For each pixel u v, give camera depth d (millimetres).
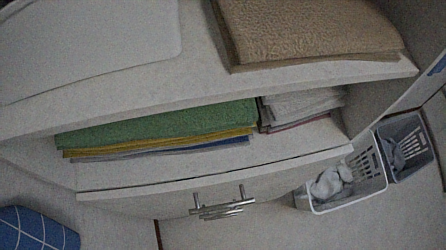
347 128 444
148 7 150
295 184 725
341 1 228
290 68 211
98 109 194
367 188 1039
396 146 1211
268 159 427
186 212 875
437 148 1226
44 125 188
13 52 136
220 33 230
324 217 1122
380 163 944
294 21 205
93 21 146
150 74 209
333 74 209
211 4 248
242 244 1080
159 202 528
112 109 194
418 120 1053
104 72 205
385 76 221
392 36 208
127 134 335
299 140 441
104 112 193
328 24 206
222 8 212
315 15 211
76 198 407
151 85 204
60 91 204
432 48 187
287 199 1173
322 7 219
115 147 353
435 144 1249
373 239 1041
